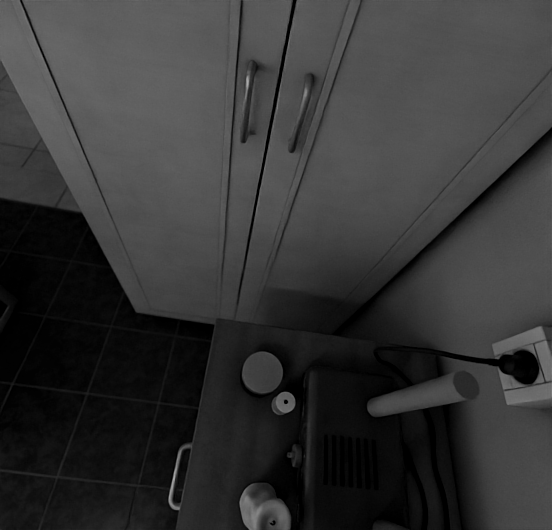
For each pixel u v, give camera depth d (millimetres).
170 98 460
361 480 442
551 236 442
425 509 489
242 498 456
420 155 503
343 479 438
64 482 1022
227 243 769
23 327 1226
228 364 551
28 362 1171
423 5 340
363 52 385
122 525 995
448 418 578
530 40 358
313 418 472
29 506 978
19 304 1265
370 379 514
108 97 467
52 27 392
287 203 624
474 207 606
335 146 504
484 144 475
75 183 635
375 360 599
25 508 974
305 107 416
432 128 462
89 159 576
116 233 772
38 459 1039
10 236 1397
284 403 493
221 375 541
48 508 984
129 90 455
